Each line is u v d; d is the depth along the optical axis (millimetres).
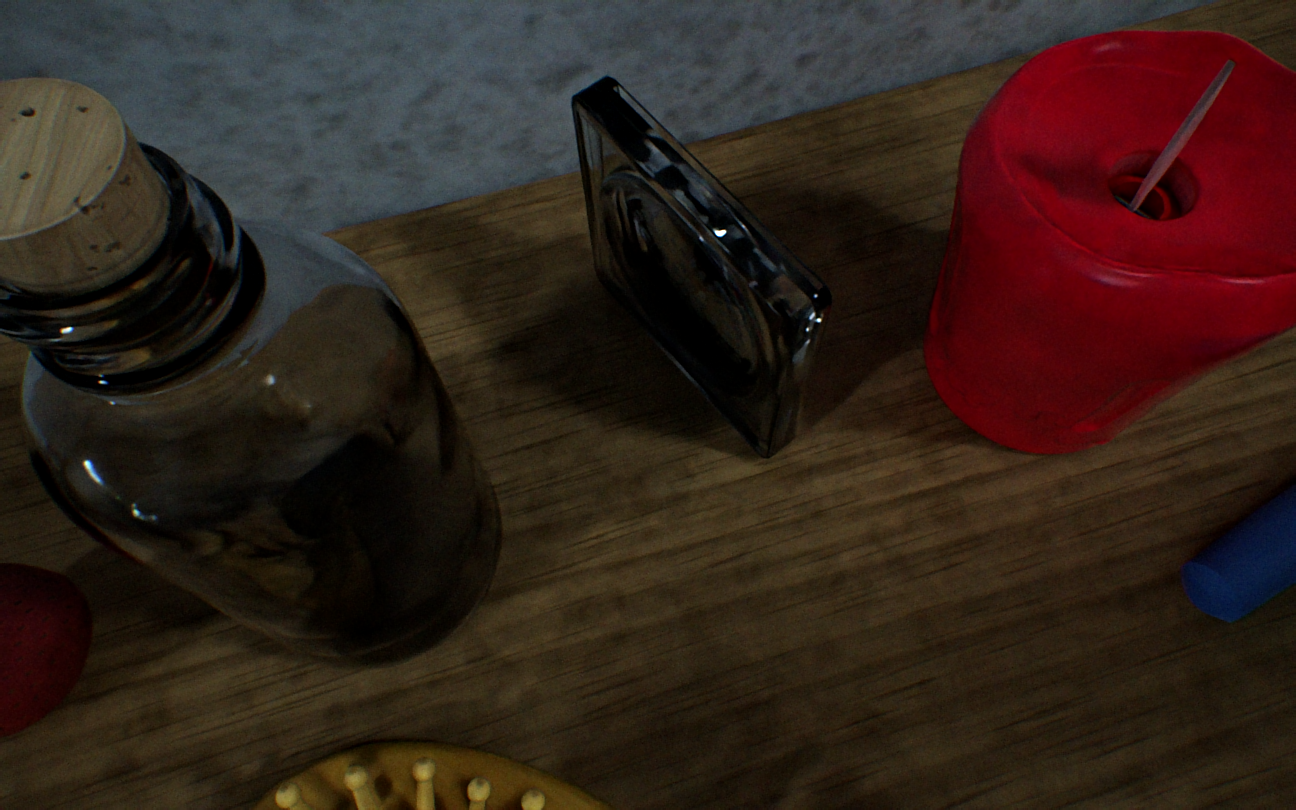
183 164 173
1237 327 118
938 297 167
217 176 177
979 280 136
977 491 169
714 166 200
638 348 181
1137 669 156
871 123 206
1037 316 130
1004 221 126
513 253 191
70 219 71
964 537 165
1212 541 166
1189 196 137
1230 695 155
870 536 165
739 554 164
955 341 157
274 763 149
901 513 167
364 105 173
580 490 169
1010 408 159
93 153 73
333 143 179
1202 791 148
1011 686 155
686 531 165
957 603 160
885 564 163
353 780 124
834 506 168
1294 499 158
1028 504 168
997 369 150
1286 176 132
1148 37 141
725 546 164
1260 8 220
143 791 148
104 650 156
